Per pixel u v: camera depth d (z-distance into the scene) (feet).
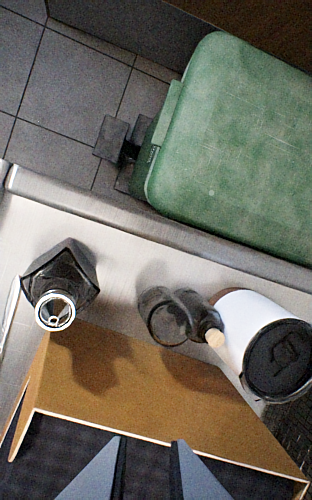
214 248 1.217
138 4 2.848
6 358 1.201
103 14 3.174
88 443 0.740
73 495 0.261
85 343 1.046
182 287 1.293
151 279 1.263
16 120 3.696
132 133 3.878
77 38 3.689
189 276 1.292
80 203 1.098
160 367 1.113
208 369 1.292
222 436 0.860
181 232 1.182
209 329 1.004
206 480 0.284
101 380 0.871
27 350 1.212
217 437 0.845
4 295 1.166
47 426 0.713
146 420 0.783
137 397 0.866
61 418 0.711
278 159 2.112
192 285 1.300
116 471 0.295
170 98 2.005
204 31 2.934
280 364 1.023
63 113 3.780
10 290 1.159
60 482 0.753
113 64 3.804
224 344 1.091
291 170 2.141
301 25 2.485
